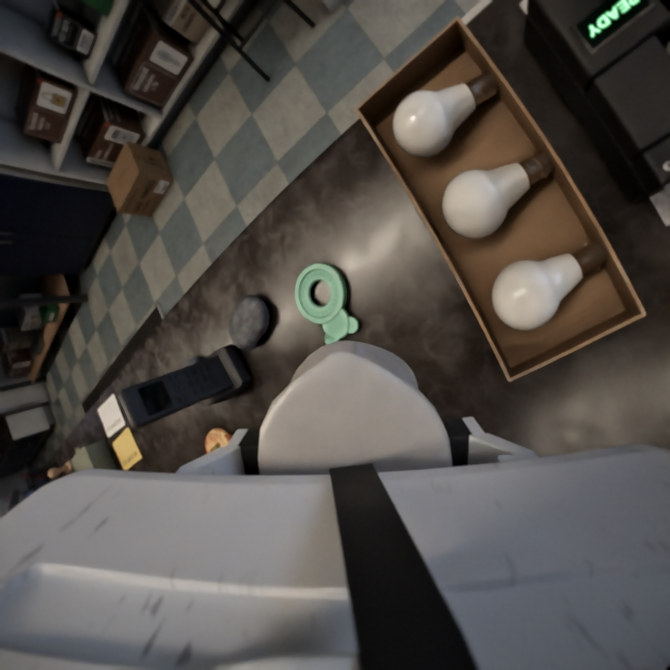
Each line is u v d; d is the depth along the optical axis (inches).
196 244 67.88
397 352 14.68
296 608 2.12
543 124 10.46
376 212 14.14
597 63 7.71
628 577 1.97
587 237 10.30
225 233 63.37
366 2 43.17
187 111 64.17
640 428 10.35
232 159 59.95
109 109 59.57
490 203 9.92
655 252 9.45
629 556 2.03
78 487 3.41
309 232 15.90
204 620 2.04
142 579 2.30
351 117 47.61
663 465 2.81
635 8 7.08
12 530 2.74
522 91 10.58
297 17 48.87
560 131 10.24
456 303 13.13
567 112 10.02
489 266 12.15
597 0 7.46
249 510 3.04
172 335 22.38
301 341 17.08
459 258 12.65
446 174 12.34
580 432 11.41
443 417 14.08
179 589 2.29
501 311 10.55
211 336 20.36
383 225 14.09
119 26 52.72
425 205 12.95
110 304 90.03
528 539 2.34
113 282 87.50
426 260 13.45
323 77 48.60
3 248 68.35
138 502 3.17
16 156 54.44
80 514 2.97
